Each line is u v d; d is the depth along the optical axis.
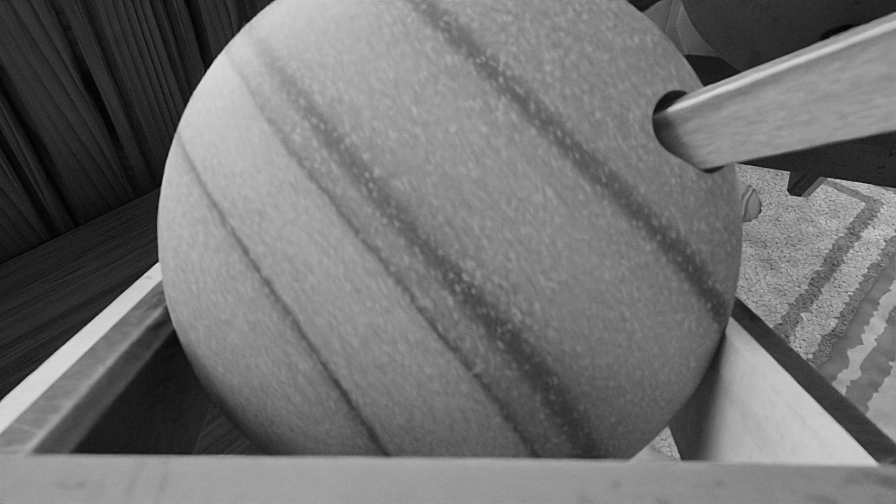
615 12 0.079
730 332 0.088
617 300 0.080
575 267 0.078
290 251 0.078
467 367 0.079
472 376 0.080
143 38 0.333
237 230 0.079
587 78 0.077
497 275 0.077
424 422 0.082
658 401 0.086
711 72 0.204
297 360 0.081
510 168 0.076
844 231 0.334
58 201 0.347
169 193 0.083
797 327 0.290
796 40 0.154
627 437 0.087
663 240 0.080
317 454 0.086
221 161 0.079
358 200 0.076
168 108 0.362
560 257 0.077
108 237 0.333
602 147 0.077
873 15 0.138
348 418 0.082
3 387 0.271
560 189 0.076
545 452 0.085
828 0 0.139
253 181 0.078
